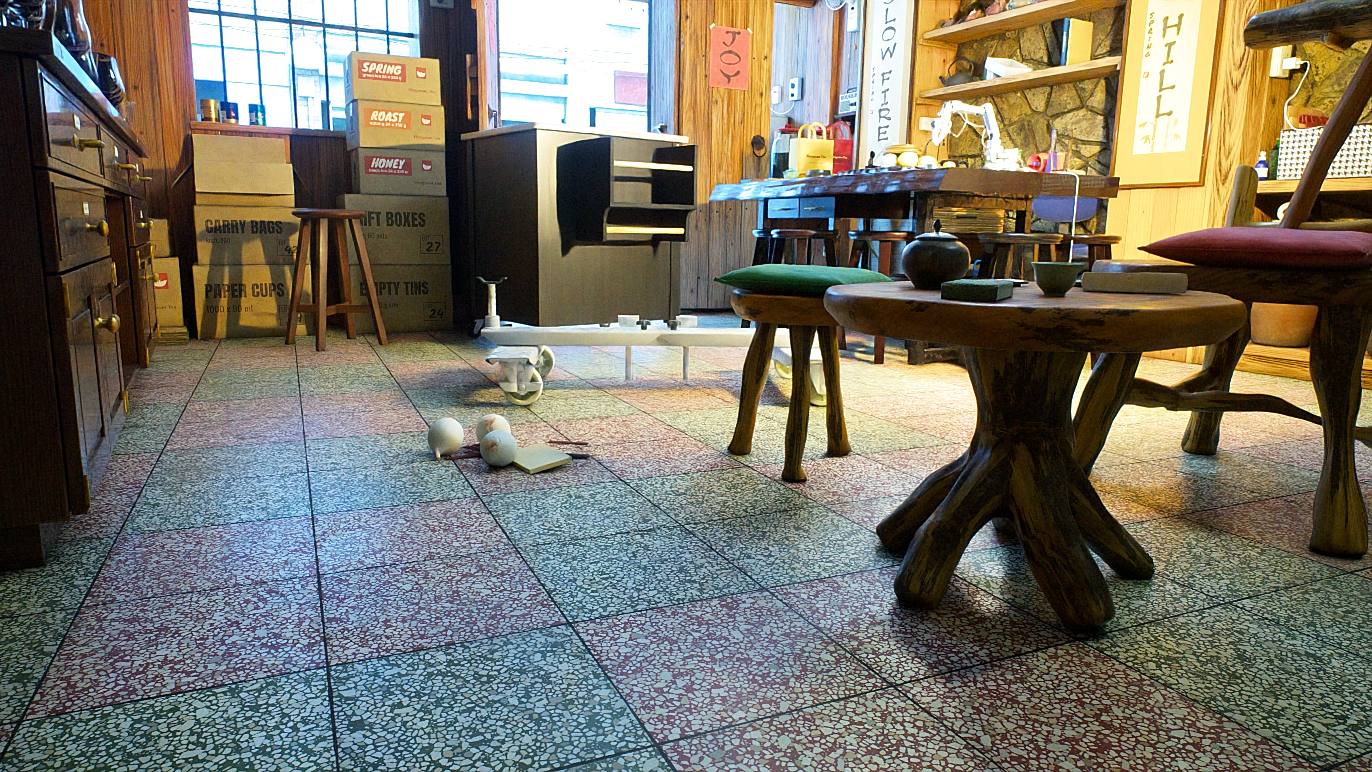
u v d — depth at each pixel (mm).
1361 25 1754
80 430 1321
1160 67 3668
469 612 1184
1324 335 1485
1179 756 883
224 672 1016
